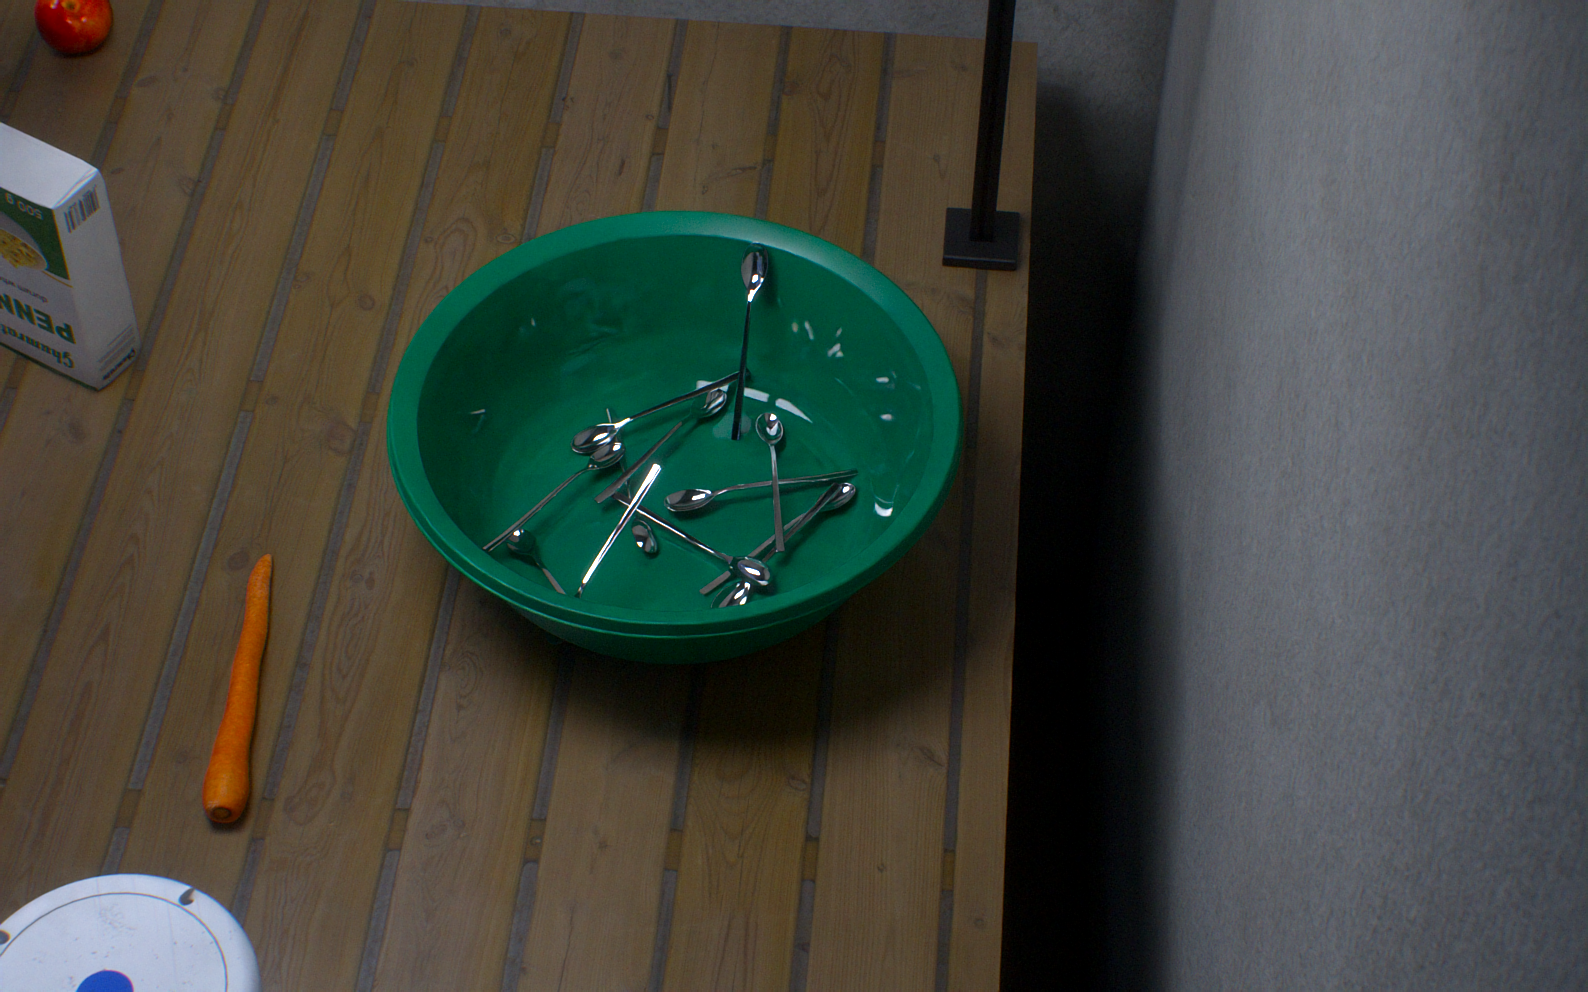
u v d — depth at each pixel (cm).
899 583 200.2
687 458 206.9
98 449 207.9
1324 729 138.7
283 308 218.2
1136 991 224.2
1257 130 180.1
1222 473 187.7
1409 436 120.7
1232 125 194.2
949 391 195.2
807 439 208.3
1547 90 98.5
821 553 200.8
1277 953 149.8
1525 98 102.0
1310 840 141.0
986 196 219.7
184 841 184.4
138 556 200.9
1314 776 140.9
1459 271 112.1
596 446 207.3
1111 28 247.0
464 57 239.2
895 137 232.9
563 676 194.1
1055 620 302.6
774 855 184.3
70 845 184.0
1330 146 148.5
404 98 235.4
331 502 204.7
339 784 187.7
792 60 239.5
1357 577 131.8
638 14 249.5
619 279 207.9
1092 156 258.3
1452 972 105.3
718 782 188.2
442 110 234.4
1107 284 270.3
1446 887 107.4
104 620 196.9
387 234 224.1
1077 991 271.3
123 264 221.3
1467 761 105.0
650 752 189.8
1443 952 107.2
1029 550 300.6
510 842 184.7
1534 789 94.1
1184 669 203.6
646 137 232.5
